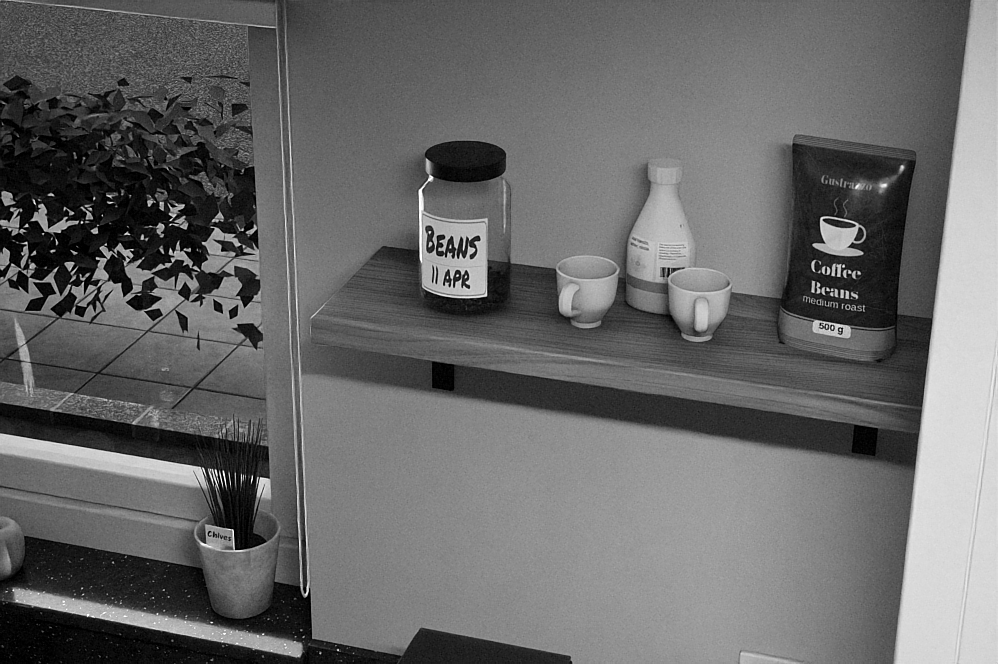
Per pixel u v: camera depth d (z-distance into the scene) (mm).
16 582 2314
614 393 1936
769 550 1956
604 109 1812
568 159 1845
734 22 1738
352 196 1936
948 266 1378
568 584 2051
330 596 2159
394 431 2039
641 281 1784
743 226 1817
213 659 2232
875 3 1691
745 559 1969
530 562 2055
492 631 2109
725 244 1831
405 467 2054
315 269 1986
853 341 1706
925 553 1480
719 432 1917
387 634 2156
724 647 2022
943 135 1721
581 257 1779
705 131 1790
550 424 1975
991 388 1409
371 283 1855
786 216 1800
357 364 2019
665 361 1698
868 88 1724
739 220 1816
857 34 1707
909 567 1489
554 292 1840
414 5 1829
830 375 1676
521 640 2101
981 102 1322
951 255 1374
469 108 1855
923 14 1682
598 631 2064
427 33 1836
